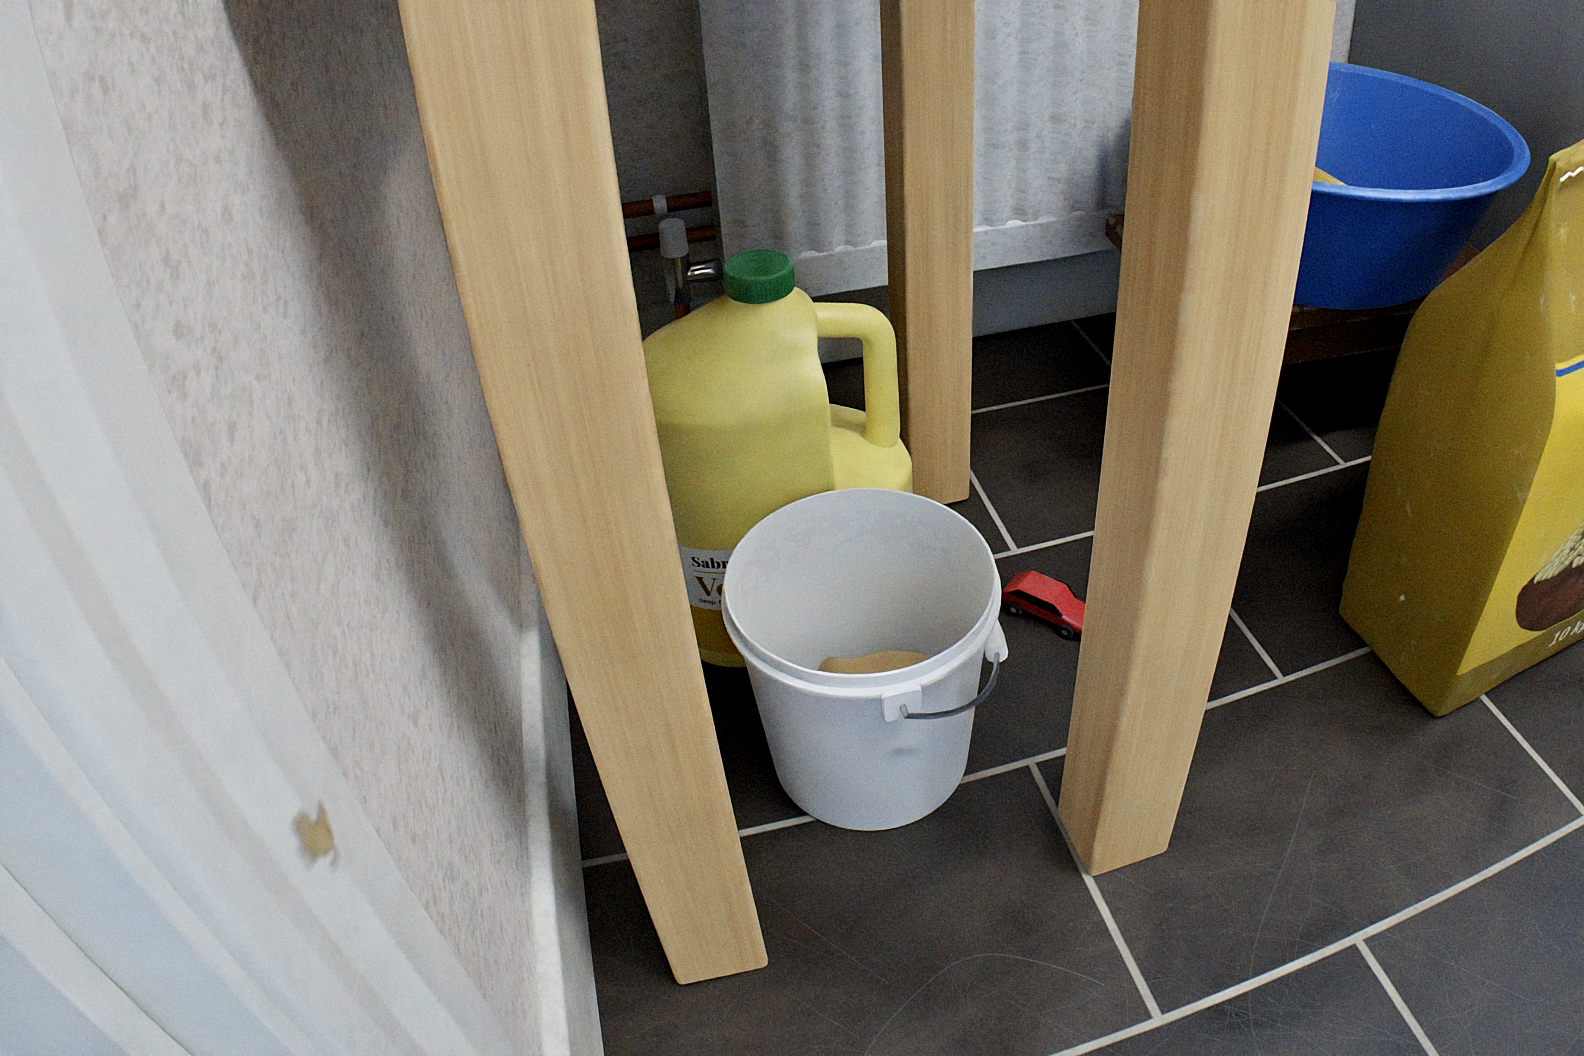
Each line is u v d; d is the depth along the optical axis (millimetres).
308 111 368
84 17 192
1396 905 553
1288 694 711
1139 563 470
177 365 225
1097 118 981
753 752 689
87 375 155
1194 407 425
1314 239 755
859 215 958
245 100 297
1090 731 559
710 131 889
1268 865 590
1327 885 572
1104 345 1143
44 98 148
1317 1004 503
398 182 521
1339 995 506
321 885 213
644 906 581
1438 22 995
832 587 704
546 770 564
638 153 974
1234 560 480
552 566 371
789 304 677
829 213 949
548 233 314
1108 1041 498
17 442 138
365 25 480
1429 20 1008
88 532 154
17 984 142
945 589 681
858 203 952
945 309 823
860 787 601
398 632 376
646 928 567
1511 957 508
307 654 275
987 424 1022
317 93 383
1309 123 376
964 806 646
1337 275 772
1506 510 578
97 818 145
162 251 225
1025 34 924
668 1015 517
